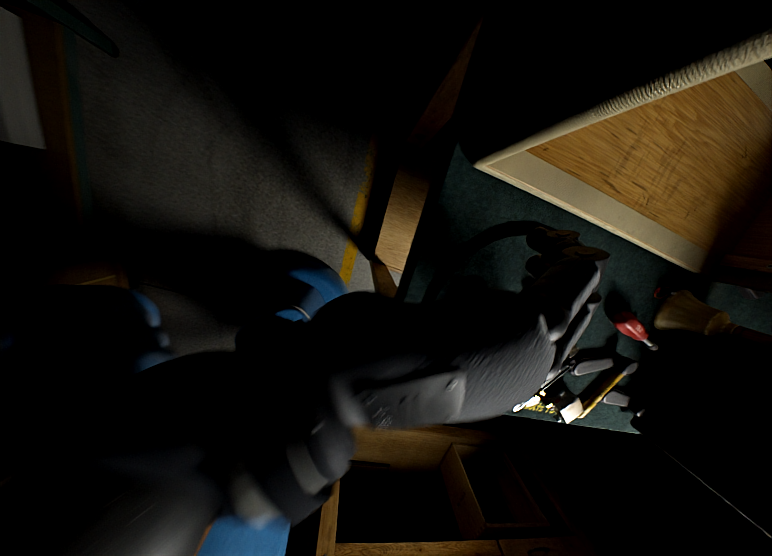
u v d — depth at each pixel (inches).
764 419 10.77
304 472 2.04
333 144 37.45
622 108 3.63
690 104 8.39
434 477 66.33
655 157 9.01
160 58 30.41
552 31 5.23
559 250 3.77
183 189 36.68
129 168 34.50
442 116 22.30
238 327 47.01
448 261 10.18
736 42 2.27
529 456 61.04
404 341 2.40
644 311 13.15
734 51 2.33
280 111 34.78
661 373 15.75
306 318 29.54
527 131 5.52
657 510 69.03
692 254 11.19
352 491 60.86
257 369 2.12
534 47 5.82
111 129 32.40
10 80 22.48
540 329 2.42
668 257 11.17
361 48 33.31
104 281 36.16
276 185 38.48
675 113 8.45
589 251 3.28
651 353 14.72
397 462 61.15
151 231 38.21
